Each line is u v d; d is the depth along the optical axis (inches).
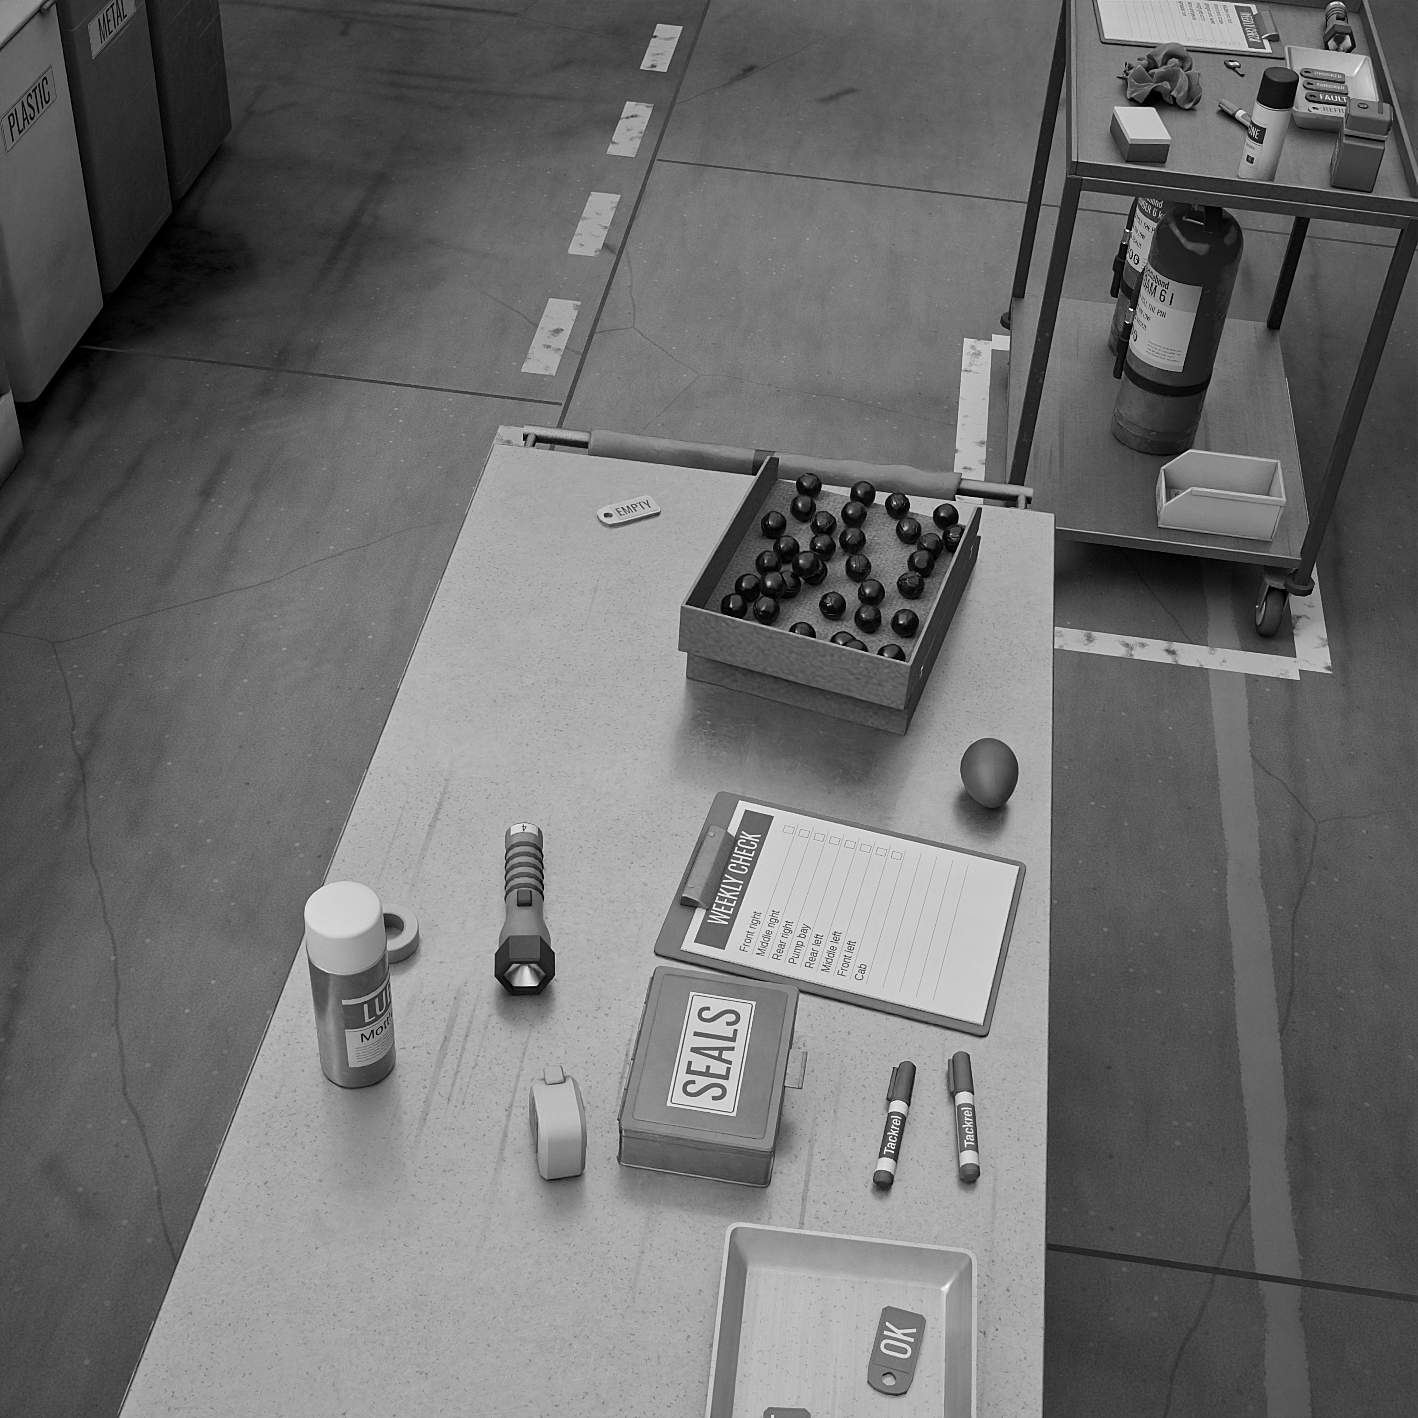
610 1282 62.96
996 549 93.06
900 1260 63.14
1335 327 172.68
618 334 165.02
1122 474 139.99
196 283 167.49
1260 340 154.90
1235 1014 113.78
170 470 147.35
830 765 81.42
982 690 85.46
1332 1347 97.98
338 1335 61.02
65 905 114.99
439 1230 64.03
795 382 161.03
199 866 117.88
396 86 197.83
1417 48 220.03
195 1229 63.52
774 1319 62.13
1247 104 127.00
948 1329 62.09
